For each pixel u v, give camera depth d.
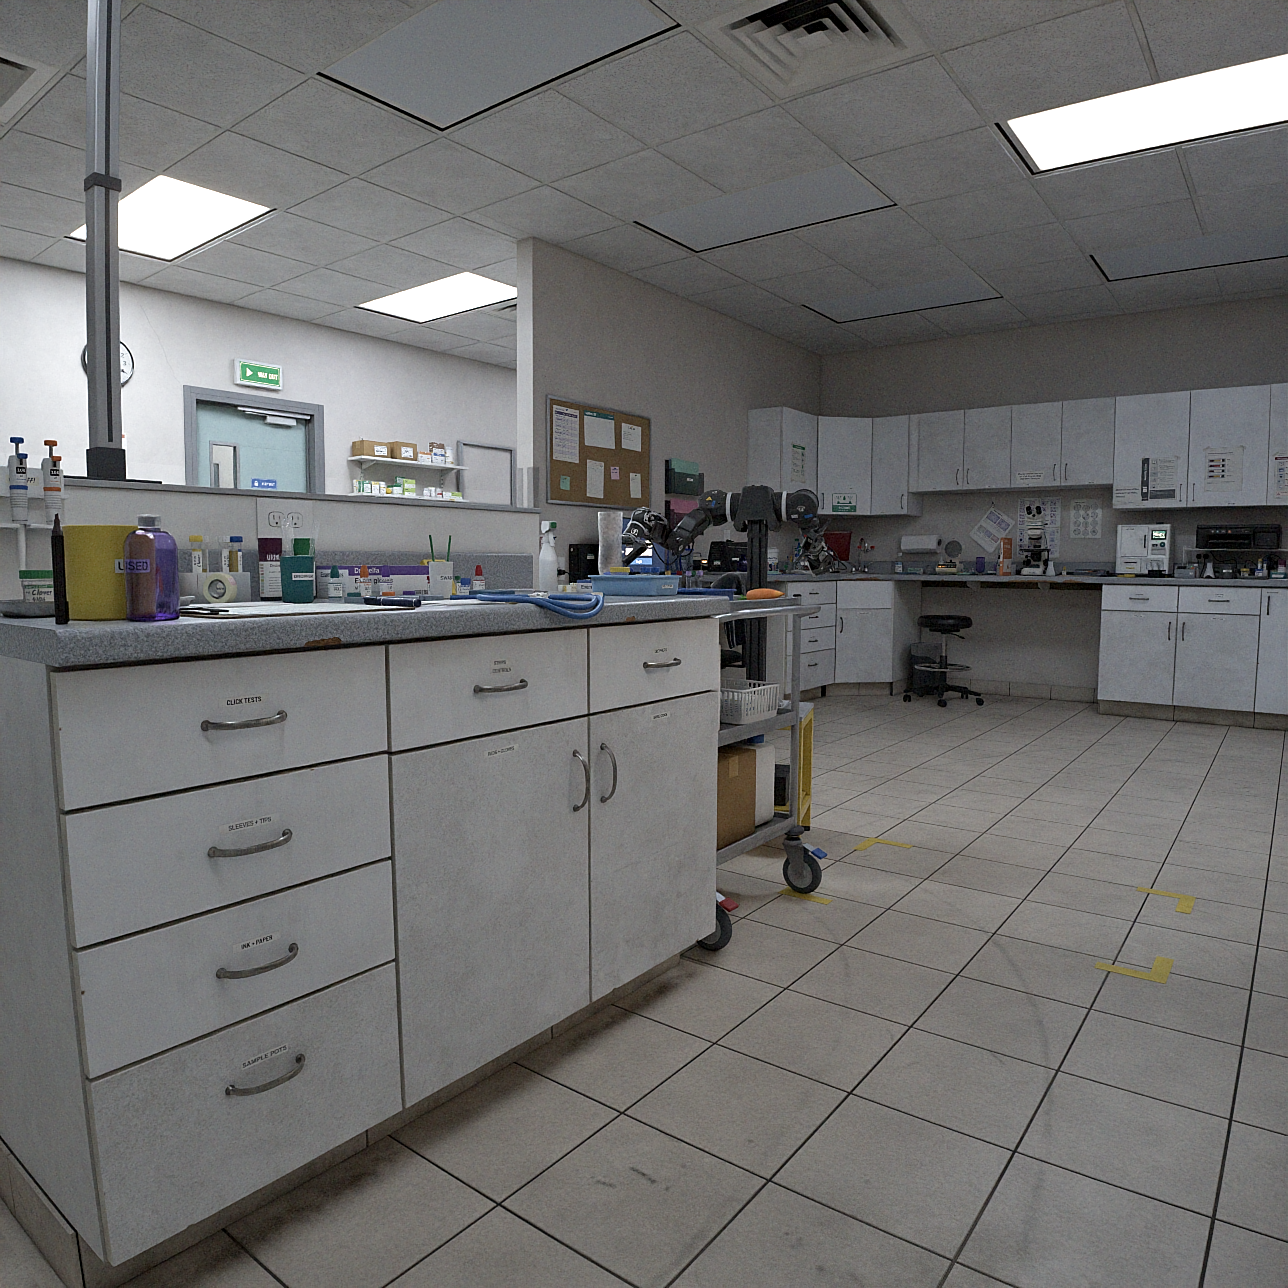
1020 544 6.536
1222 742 4.859
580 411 5.068
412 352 7.066
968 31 2.783
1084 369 6.175
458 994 1.452
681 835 1.946
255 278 5.305
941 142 3.571
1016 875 2.771
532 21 2.782
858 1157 1.429
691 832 1.977
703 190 4.098
